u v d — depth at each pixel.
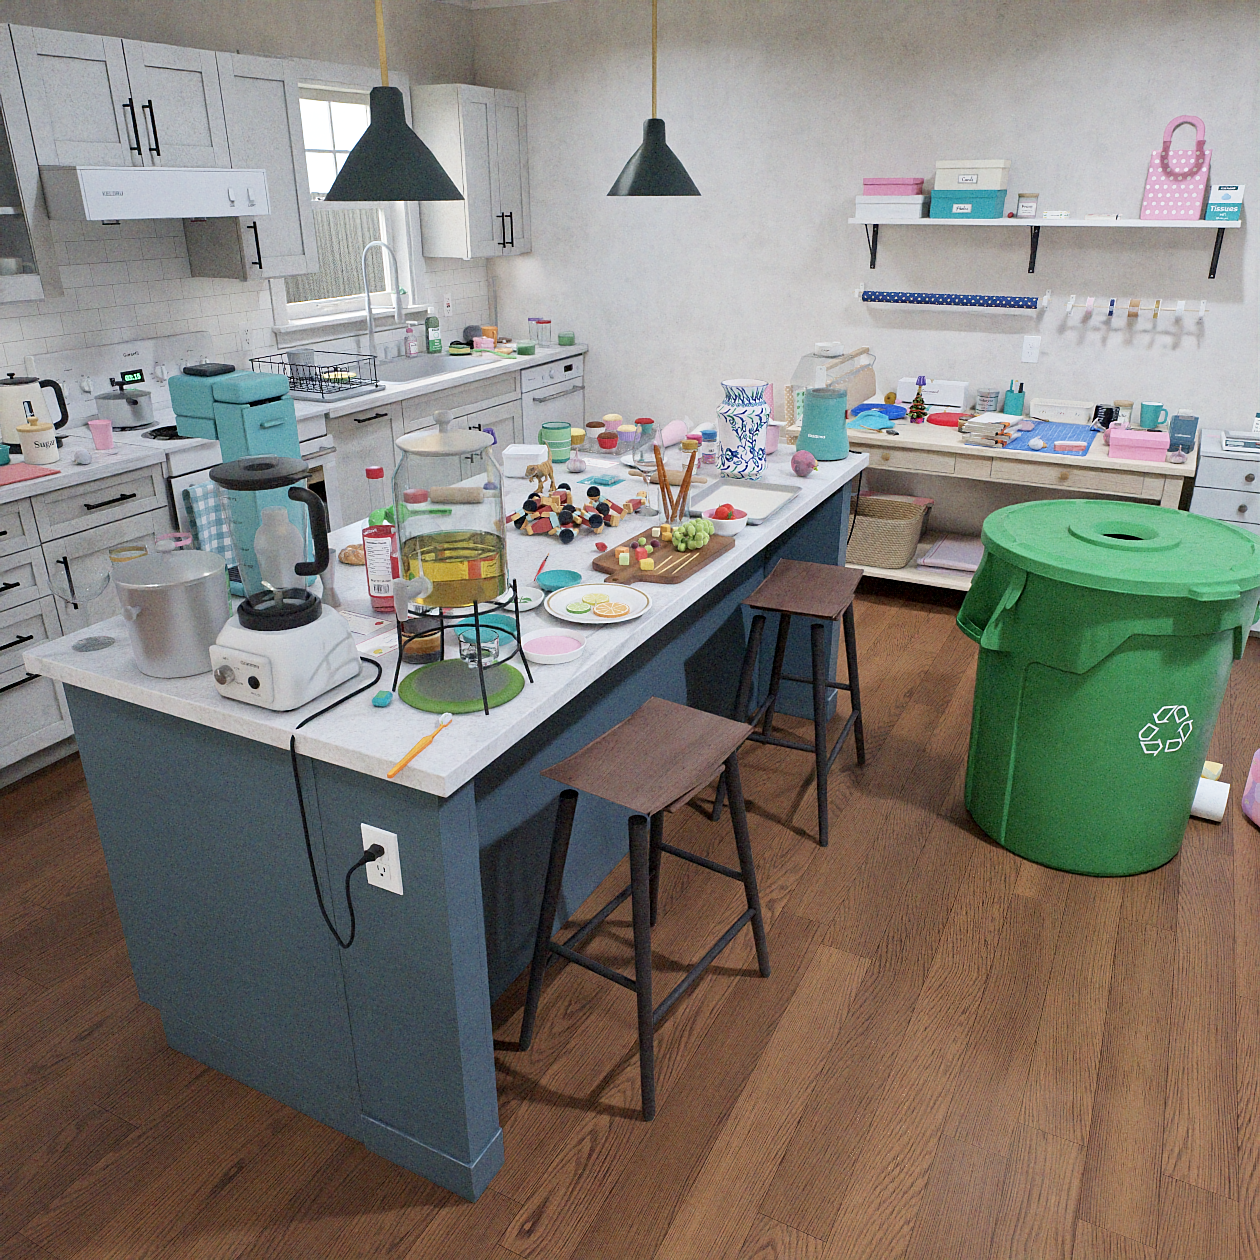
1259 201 4.046
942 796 3.127
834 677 3.556
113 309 3.807
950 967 2.442
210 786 1.814
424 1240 1.814
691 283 5.227
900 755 3.354
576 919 2.608
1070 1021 2.283
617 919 2.608
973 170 4.271
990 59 4.294
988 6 4.232
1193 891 2.701
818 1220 1.846
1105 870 2.742
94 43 3.263
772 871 2.788
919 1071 2.155
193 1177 1.931
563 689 1.757
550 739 2.355
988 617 2.776
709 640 3.131
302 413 3.891
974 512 4.976
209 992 2.066
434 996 1.729
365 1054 1.886
